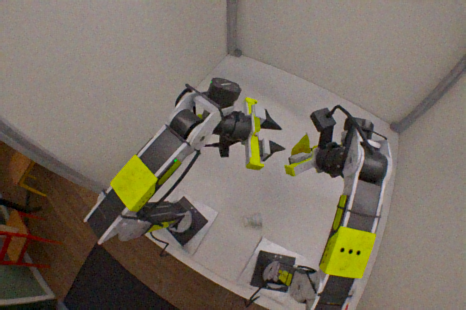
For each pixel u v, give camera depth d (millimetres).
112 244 1436
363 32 656
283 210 752
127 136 730
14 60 230
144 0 471
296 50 942
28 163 1279
